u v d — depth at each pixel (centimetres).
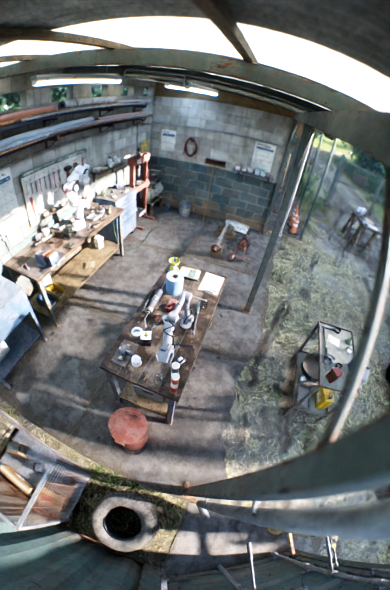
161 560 125.3
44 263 245.1
